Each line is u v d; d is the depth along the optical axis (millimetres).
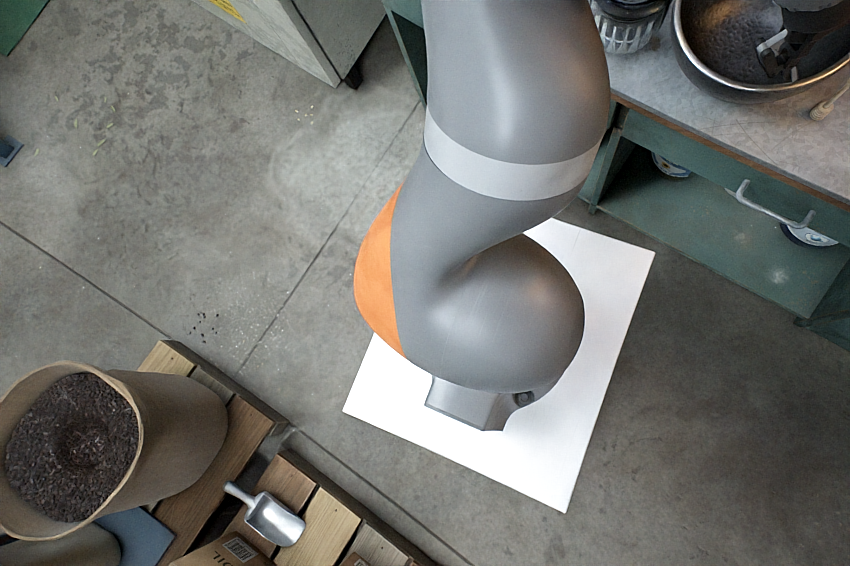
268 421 1809
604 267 1001
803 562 1658
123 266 2086
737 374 1753
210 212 2078
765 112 1023
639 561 1707
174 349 1898
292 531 1742
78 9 2282
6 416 1471
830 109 984
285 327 1969
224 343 1989
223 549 1644
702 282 1808
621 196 1786
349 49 1878
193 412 1620
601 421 1780
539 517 1760
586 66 423
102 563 1692
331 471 1867
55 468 1479
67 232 2136
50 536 1381
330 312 1956
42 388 1496
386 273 581
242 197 2072
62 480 1466
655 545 1708
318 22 1687
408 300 580
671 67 1058
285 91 2119
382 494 1837
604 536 1728
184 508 1800
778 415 1722
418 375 1014
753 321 1771
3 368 2078
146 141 2158
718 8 1044
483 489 1794
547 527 1752
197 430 1622
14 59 2280
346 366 1917
